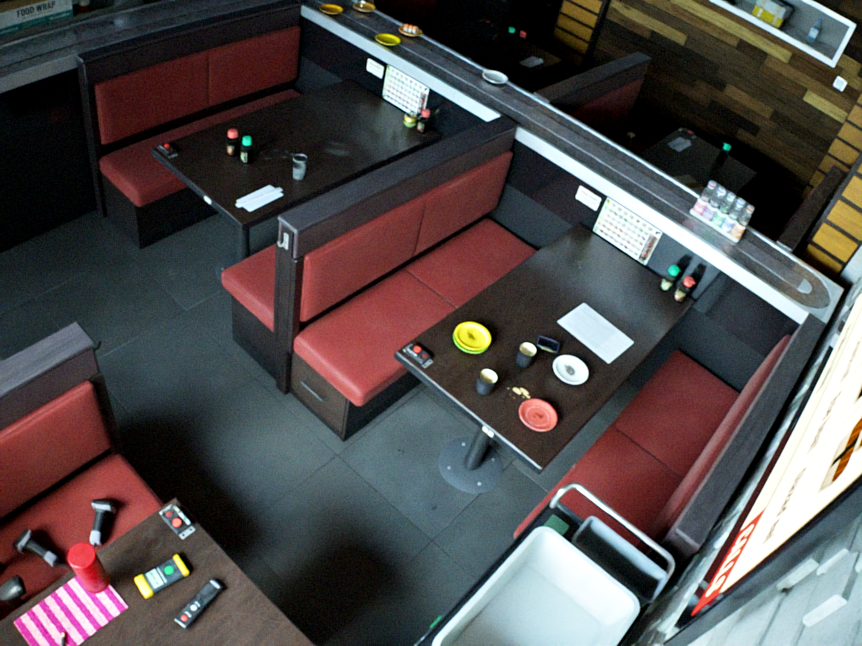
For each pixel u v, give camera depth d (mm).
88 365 2095
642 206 3299
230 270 3250
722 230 3254
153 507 2355
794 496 1077
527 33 6737
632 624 1929
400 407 3474
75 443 2196
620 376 2896
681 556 2076
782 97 5300
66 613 1767
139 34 3514
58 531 2197
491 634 1830
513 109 3685
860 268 3383
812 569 1090
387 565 2879
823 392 1496
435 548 2981
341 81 4274
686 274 3338
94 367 2123
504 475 3321
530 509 3217
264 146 3515
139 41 3418
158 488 2883
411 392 3555
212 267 3870
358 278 3129
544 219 3764
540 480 3342
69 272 3611
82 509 2277
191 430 3121
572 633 1874
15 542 2050
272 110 3772
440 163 3150
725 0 5239
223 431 3158
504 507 3197
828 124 5150
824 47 5064
